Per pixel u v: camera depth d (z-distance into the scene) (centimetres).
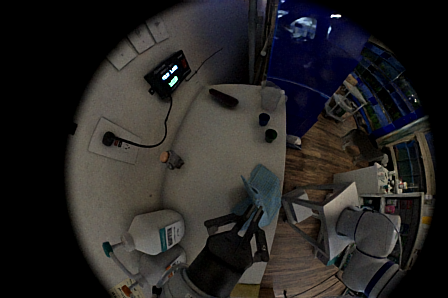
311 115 60.3
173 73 16.0
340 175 109.0
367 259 10.5
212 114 36.1
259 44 145.7
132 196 16.3
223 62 47.6
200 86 37.7
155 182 27.0
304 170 125.2
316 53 16.5
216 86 39.7
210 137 34.3
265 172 31.1
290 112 64.2
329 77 25.7
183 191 31.1
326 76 26.1
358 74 81.9
